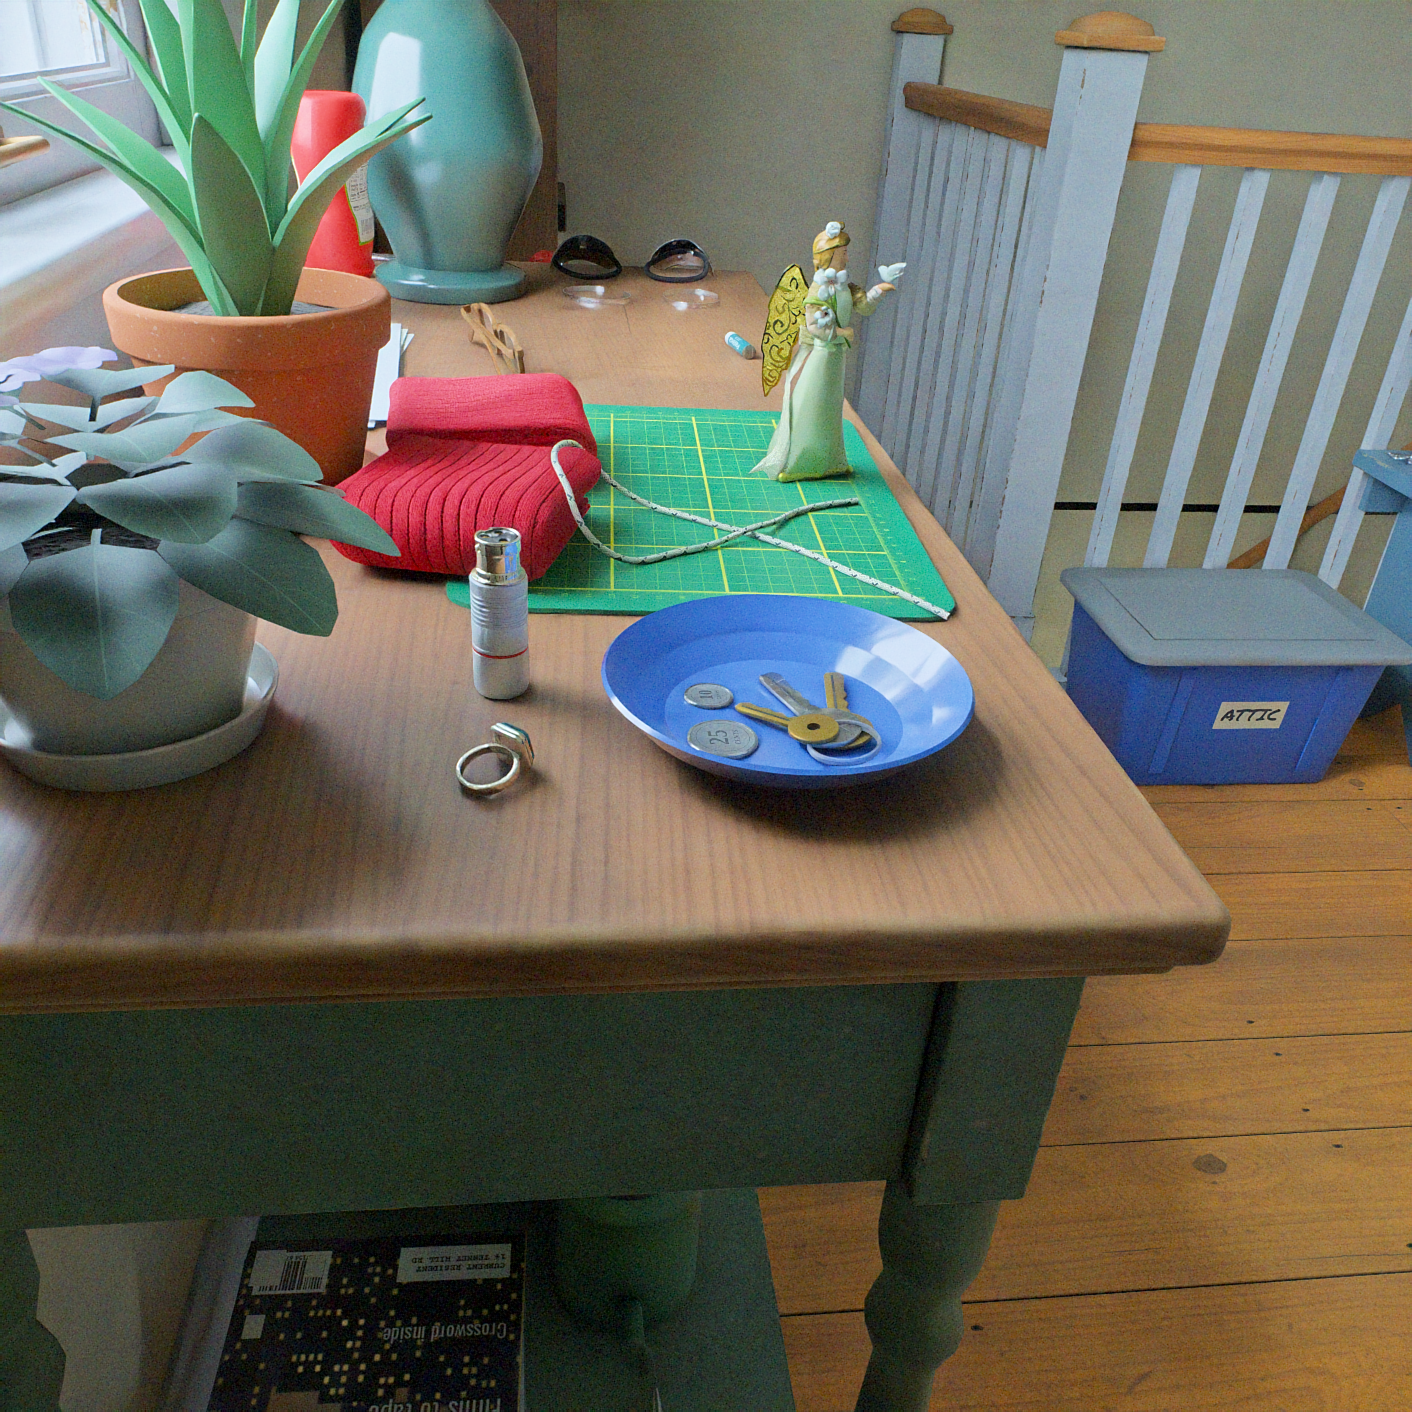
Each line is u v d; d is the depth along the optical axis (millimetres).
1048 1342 1094
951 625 517
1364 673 1833
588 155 2599
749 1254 939
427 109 908
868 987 410
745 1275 923
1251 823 1848
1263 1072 1400
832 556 569
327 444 551
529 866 356
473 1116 419
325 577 359
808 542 582
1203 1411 1048
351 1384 821
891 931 344
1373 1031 1471
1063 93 1724
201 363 502
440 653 468
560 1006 398
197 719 384
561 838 369
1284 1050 1433
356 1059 400
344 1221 943
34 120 459
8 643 344
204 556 347
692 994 402
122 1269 786
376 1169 427
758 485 649
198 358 501
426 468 541
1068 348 1850
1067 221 1755
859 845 375
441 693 441
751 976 346
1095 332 2921
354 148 546
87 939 319
